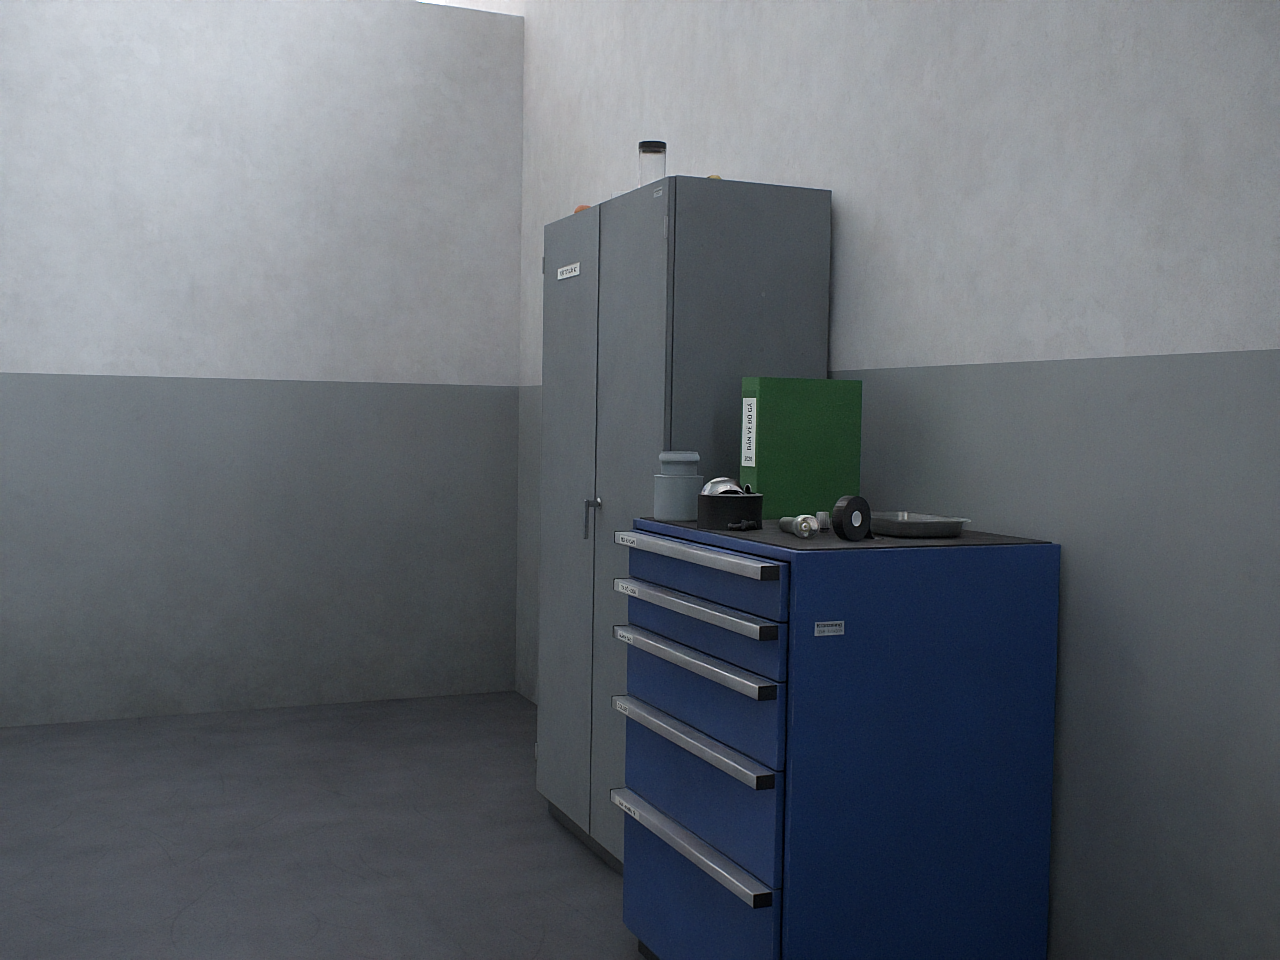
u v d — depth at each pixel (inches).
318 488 206.83
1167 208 87.26
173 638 199.19
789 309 123.68
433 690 216.13
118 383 194.17
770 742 88.13
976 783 93.22
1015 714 94.32
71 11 189.03
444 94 211.69
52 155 189.01
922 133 112.93
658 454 120.22
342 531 208.71
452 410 214.96
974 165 106.30
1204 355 84.39
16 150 187.10
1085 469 94.52
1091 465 93.95
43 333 189.75
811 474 113.61
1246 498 81.35
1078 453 95.18
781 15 135.90
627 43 174.85
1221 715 83.19
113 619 195.60
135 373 195.05
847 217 124.15
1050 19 97.84
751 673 90.70
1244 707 81.53
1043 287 98.63
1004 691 93.80
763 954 89.12
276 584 204.97
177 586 199.03
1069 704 96.12
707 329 120.30
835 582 87.55
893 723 90.05
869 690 89.11
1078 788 95.27
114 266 193.12
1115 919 91.86
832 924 88.88
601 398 133.61
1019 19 101.11
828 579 87.32
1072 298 95.72
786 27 134.93
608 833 132.10
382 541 211.40
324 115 204.21
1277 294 79.19
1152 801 88.62
